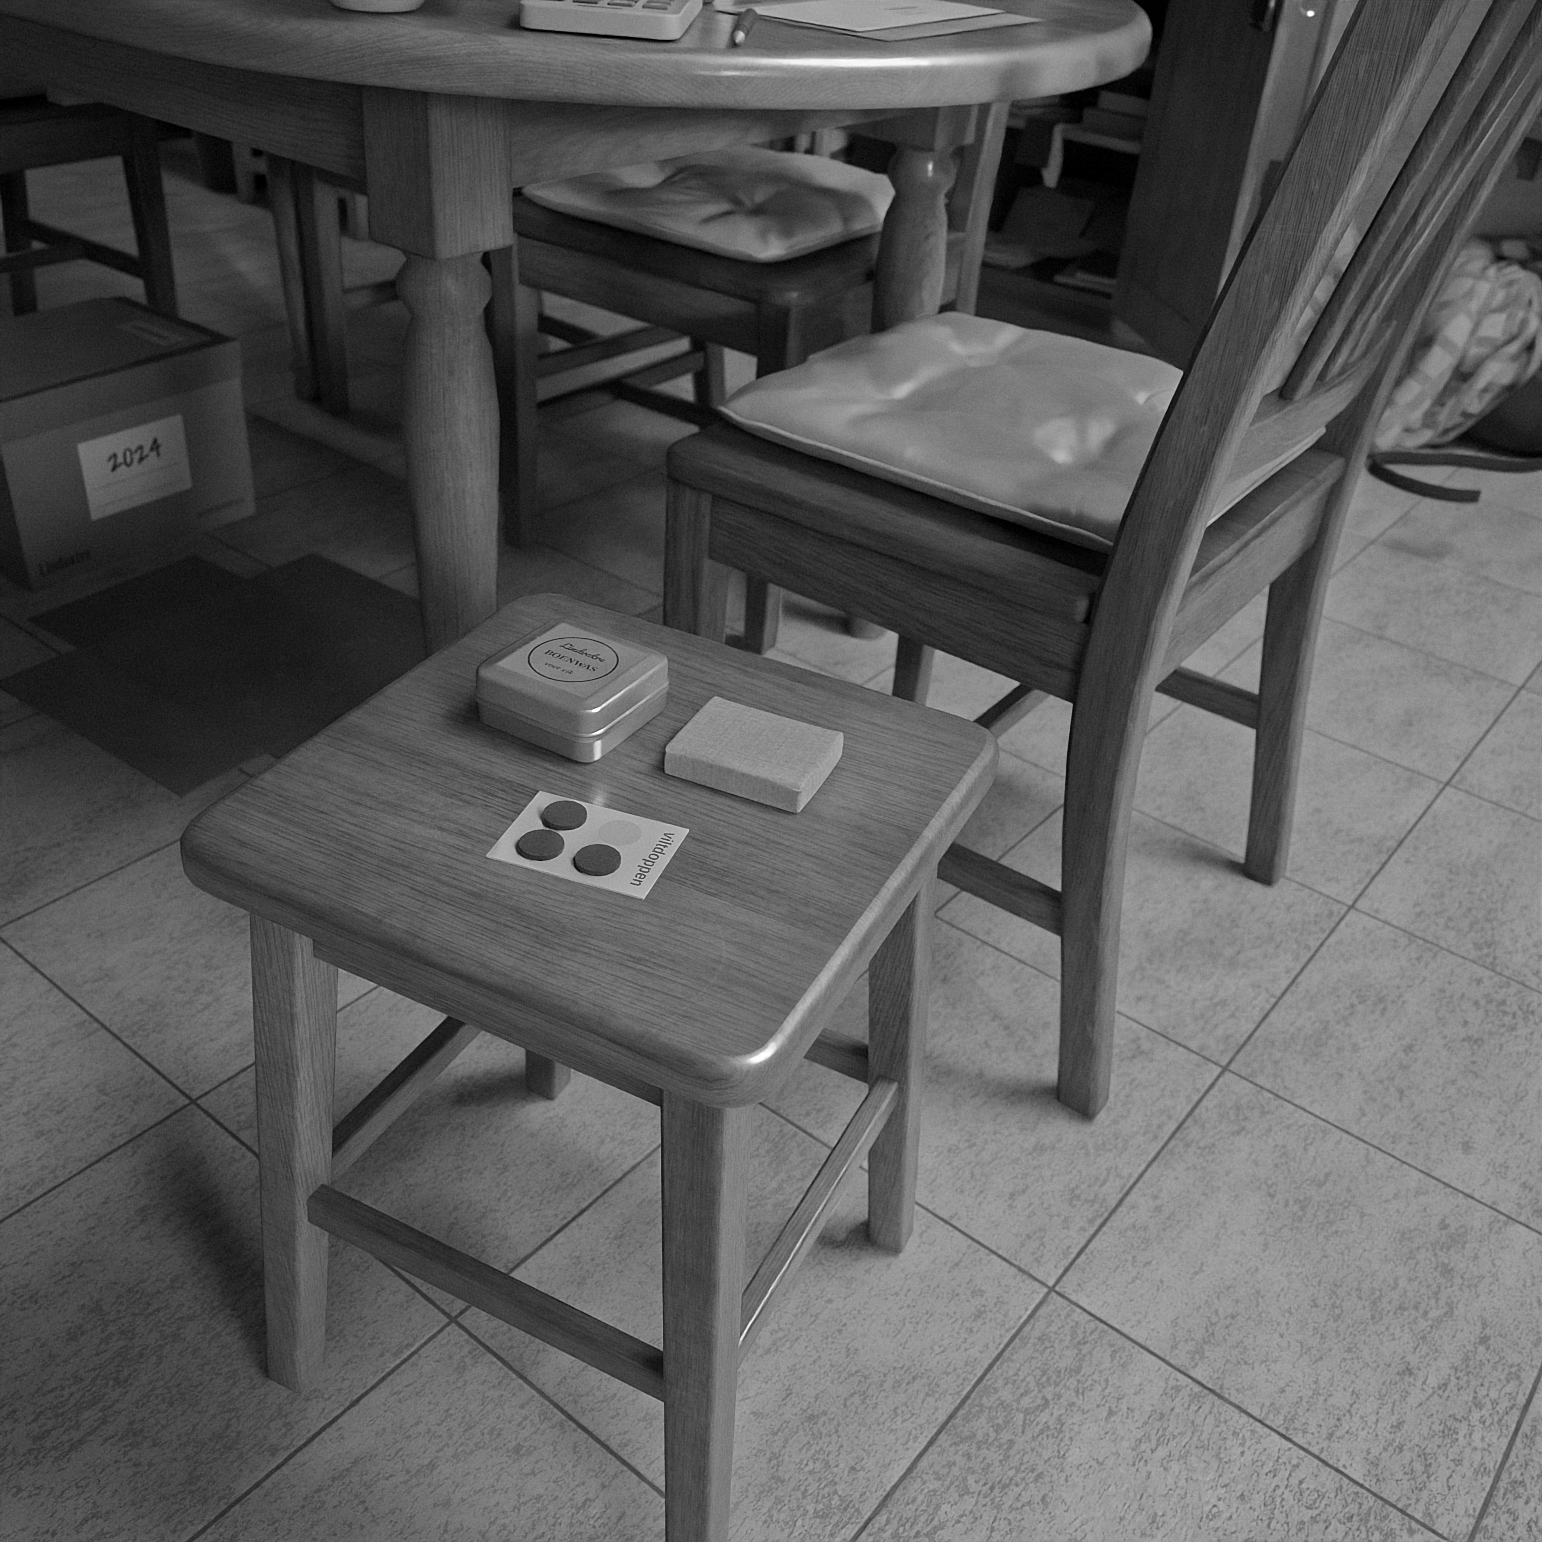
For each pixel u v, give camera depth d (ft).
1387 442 8.349
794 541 3.881
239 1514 3.035
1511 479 8.340
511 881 2.435
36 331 6.318
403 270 3.770
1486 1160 4.075
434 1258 2.856
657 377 7.083
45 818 4.896
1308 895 5.017
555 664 2.788
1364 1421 3.386
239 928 4.516
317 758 2.687
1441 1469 3.298
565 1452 3.198
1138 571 3.309
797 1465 3.209
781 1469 3.199
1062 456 3.860
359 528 6.829
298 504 6.997
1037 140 8.661
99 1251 3.533
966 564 3.549
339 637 5.980
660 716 2.882
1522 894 5.103
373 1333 3.404
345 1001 4.289
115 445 6.174
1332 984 4.645
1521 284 8.314
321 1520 3.037
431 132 3.471
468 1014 2.512
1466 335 8.217
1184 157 7.705
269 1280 3.101
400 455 7.550
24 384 5.853
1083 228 9.605
